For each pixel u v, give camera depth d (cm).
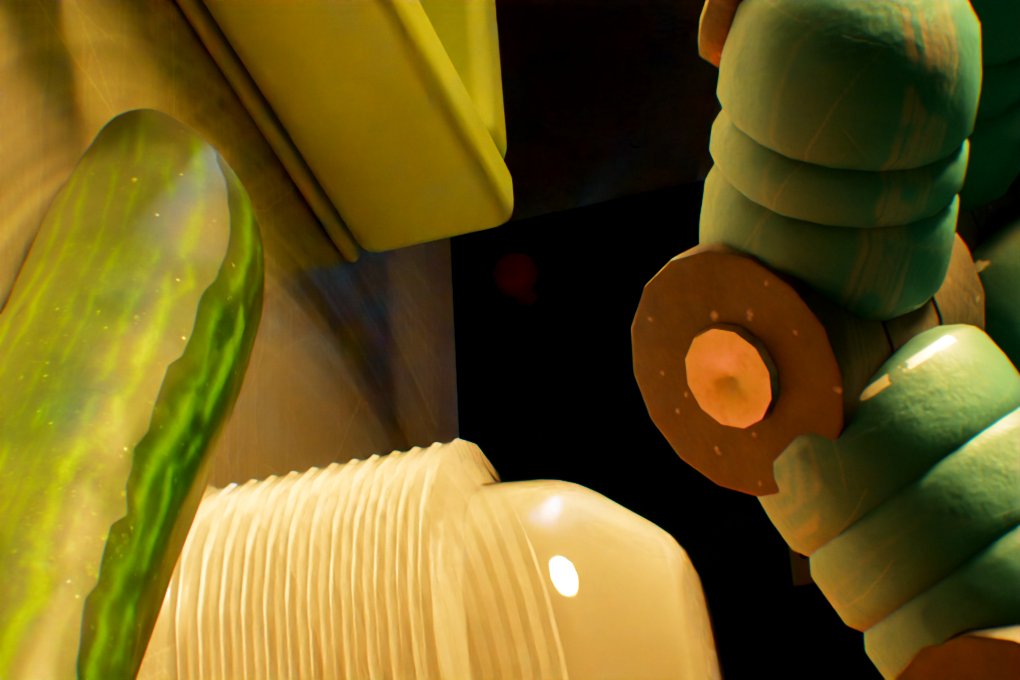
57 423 38.7
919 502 14.8
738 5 14.8
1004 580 14.7
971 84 14.7
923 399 14.9
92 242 43.3
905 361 15.0
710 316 15.2
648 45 256.5
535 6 263.1
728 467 15.5
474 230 64.3
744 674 183.5
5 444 38.4
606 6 260.6
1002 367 15.3
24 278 43.4
